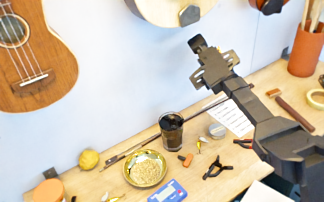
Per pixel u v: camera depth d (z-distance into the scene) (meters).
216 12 1.019
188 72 1.109
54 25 0.731
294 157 0.467
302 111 1.157
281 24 1.278
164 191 0.912
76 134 0.967
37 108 0.672
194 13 0.744
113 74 0.916
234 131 1.105
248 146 1.037
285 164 0.479
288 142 0.520
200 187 0.945
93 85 0.897
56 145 0.945
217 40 1.102
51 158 0.963
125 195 0.942
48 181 0.918
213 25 1.046
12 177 0.917
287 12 1.254
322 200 0.497
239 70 1.291
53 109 0.864
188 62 1.079
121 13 0.816
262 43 1.276
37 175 0.970
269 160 0.515
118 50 0.878
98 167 1.029
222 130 1.083
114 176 0.997
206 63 0.702
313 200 0.490
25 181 0.956
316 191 0.487
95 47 0.829
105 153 1.072
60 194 0.881
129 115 1.058
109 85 0.931
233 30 1.121
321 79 1.257
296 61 1.270
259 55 1.315
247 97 0.615
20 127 0.836
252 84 1.281
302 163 0.466
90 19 0.775
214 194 0.923
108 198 0.939
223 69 0.669
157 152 1.026
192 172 0.988
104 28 0.812
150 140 1.090
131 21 0.848
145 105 1.076
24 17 0.564
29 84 0.627
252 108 0.594
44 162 0.956
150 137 1.104
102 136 1.040
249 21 1.145
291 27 1.335
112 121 1.027
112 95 0.961
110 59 0.879
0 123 0.795
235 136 1.088
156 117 1.149
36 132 0.875
